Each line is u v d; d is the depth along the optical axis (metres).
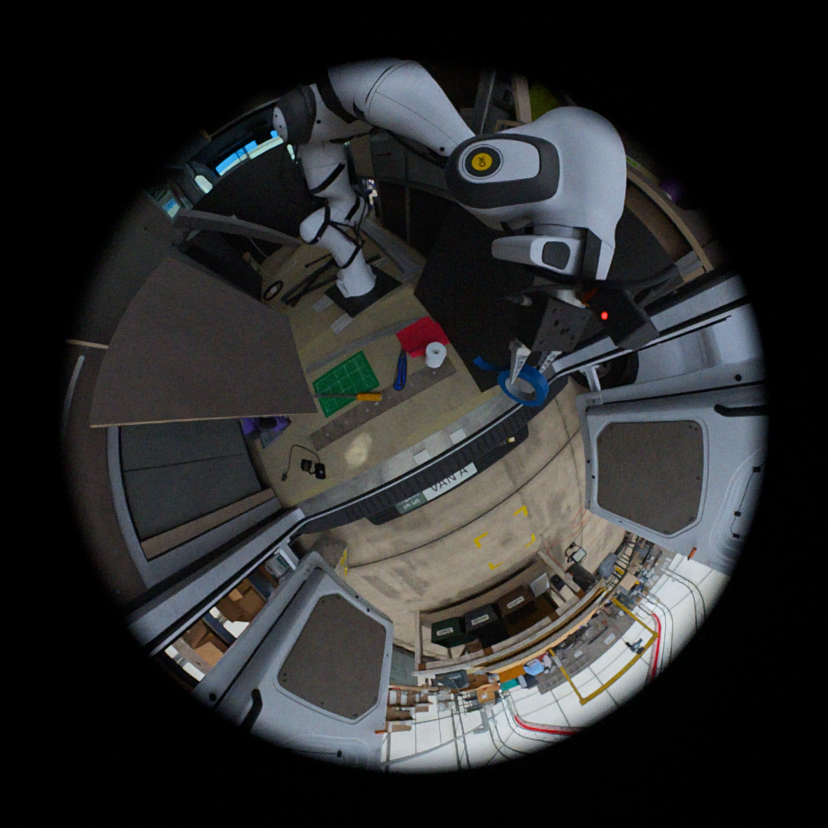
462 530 1.125
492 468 1.156
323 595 0.357
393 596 1.067
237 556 0.171
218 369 0.200
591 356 0.362
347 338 0.576
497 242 0.076
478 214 0.070
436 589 1.075
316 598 0.319
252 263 0.513
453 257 0.338
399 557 1.109
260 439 0.533
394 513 0.776
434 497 0.778
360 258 0.381
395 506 0.774
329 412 0.557
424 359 0.569
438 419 0.557
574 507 1.115
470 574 1.087
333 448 0.551
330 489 0.542
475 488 1.148
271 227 0.403
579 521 1.097
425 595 1.068
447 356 0.571
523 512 1.128
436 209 0.298
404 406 0.560
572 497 1.124
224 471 0.338
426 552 1.112
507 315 0.329
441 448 0.552
